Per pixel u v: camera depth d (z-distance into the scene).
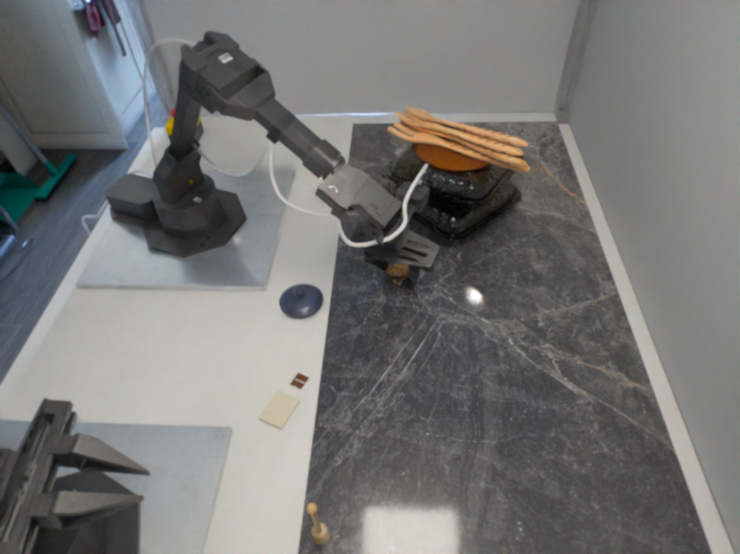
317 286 0.995
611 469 0.734
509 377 0.841
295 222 1.123
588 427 0.778
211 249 1.057
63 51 2.347
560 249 1.029
